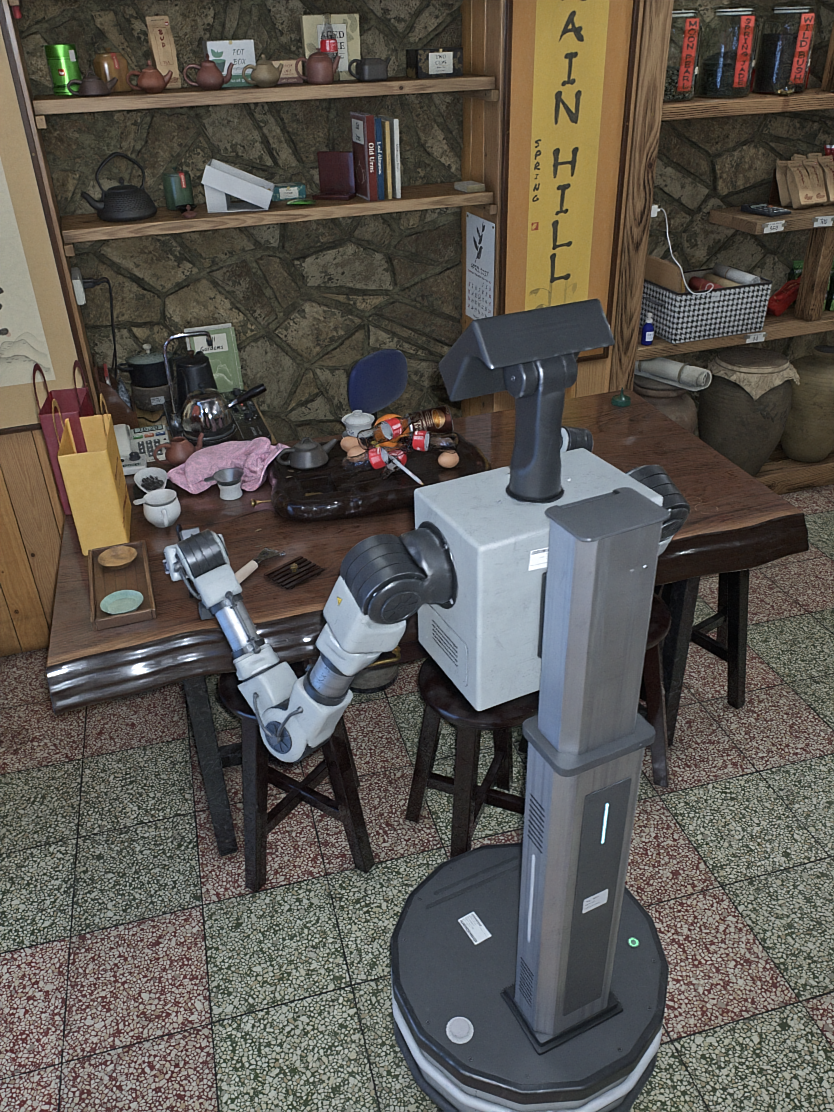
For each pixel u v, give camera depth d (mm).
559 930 1372
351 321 3088
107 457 1913
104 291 2779
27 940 2025
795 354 3819
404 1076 1739
